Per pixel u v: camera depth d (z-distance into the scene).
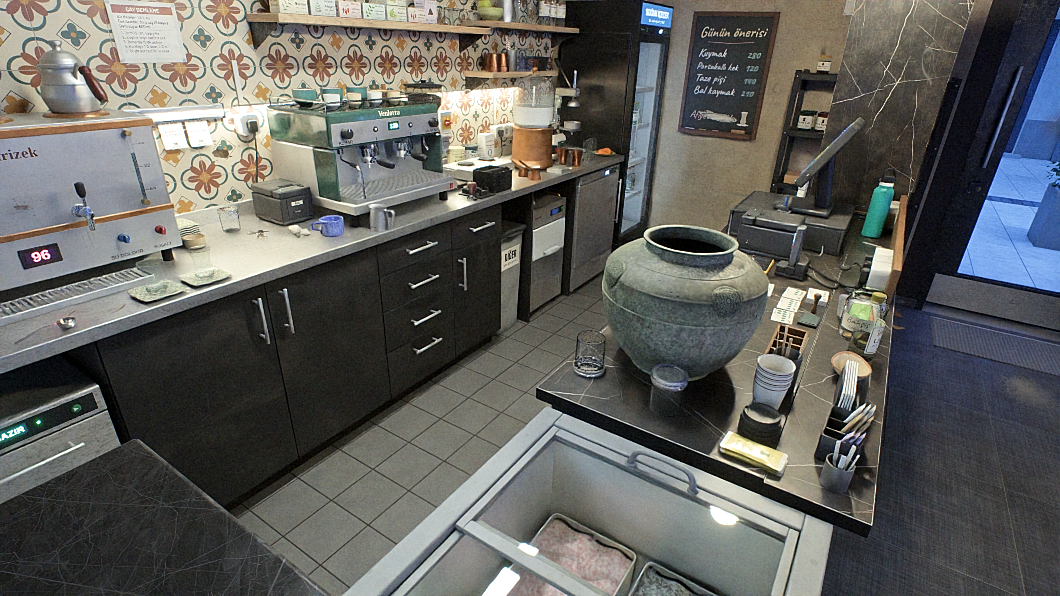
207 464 1.785
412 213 2.407
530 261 3.253
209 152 2.129
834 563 1.868
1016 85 3.199
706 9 3.888
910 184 2.458
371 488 2.115
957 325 3.585
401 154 2.435
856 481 0.946
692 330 1.067
